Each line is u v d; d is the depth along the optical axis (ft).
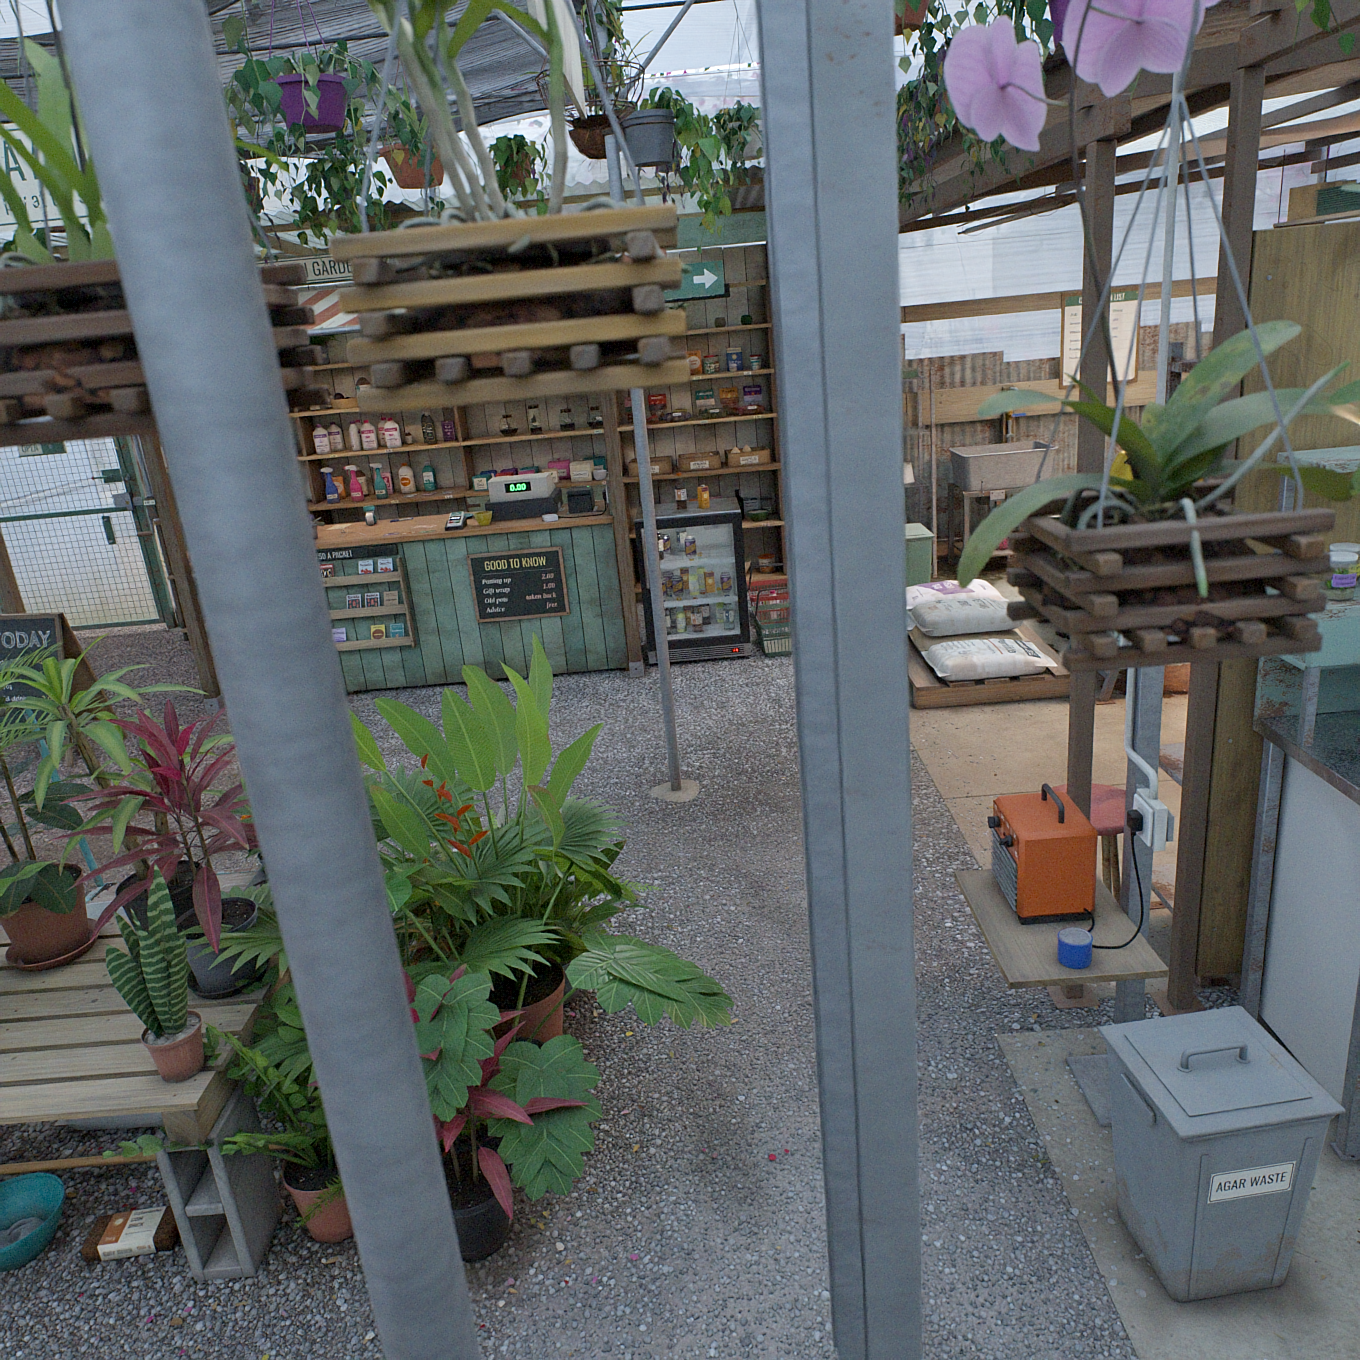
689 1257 7.560
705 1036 9.859
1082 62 2.311
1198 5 1.836
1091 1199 7.703
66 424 1.771
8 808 16.637
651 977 8.025
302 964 1.546
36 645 17.999
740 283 23.305
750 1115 8.839
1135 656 2.053
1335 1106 6.352
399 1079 1.640
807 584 2.034
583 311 1.764
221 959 7.632
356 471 25.128
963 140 10.216
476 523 19.893
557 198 1.867
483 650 20.121
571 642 20.074
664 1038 9.885
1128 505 2.244
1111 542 1.983
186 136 1.205
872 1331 2.656
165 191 1.207
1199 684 8.565
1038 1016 9.696
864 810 2.189
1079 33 2.182
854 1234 2.555
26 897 8.788
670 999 7.898
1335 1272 6.976
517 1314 7.246
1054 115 11.522
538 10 5.385
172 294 1.240
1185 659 2.055
